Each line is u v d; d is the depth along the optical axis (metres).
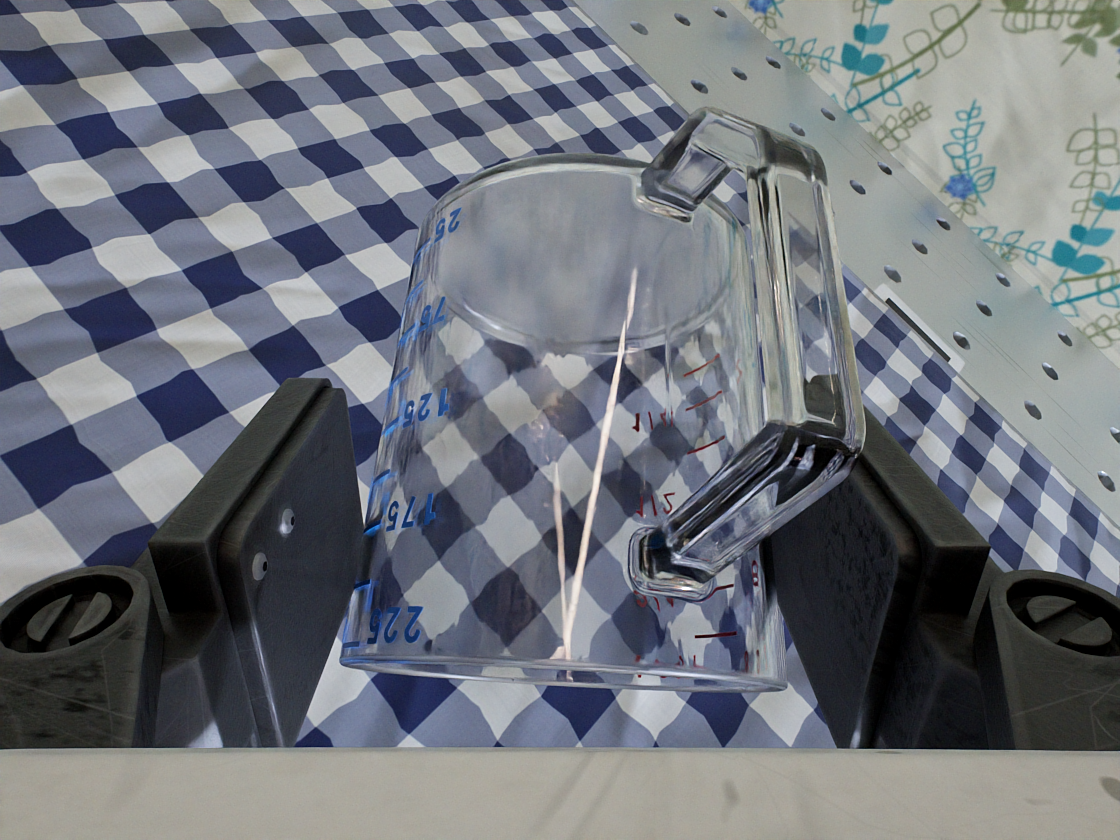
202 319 0.210
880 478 0.075
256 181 0.246
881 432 0.084
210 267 0.221
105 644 0.056
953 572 0.065
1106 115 0.409
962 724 0.063
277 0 0.300
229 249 0.227
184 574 0.065
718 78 0.438
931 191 0.484
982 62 0.434
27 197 0.207
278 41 0.287
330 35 0.303
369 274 0.245
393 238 0.258
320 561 0.089
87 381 0.188
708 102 0.416
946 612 0.067
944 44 0.442
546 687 0.196
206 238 0.225
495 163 0.305
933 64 0.450
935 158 0.473
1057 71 0.414
